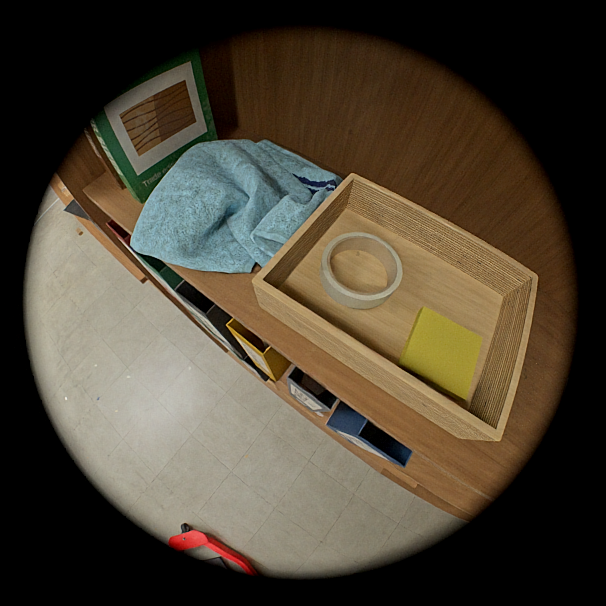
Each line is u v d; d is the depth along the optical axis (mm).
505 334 243
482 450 220
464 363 240
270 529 1096
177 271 303
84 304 1588
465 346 248
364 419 306
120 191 362
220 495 1157
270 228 265
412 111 258
